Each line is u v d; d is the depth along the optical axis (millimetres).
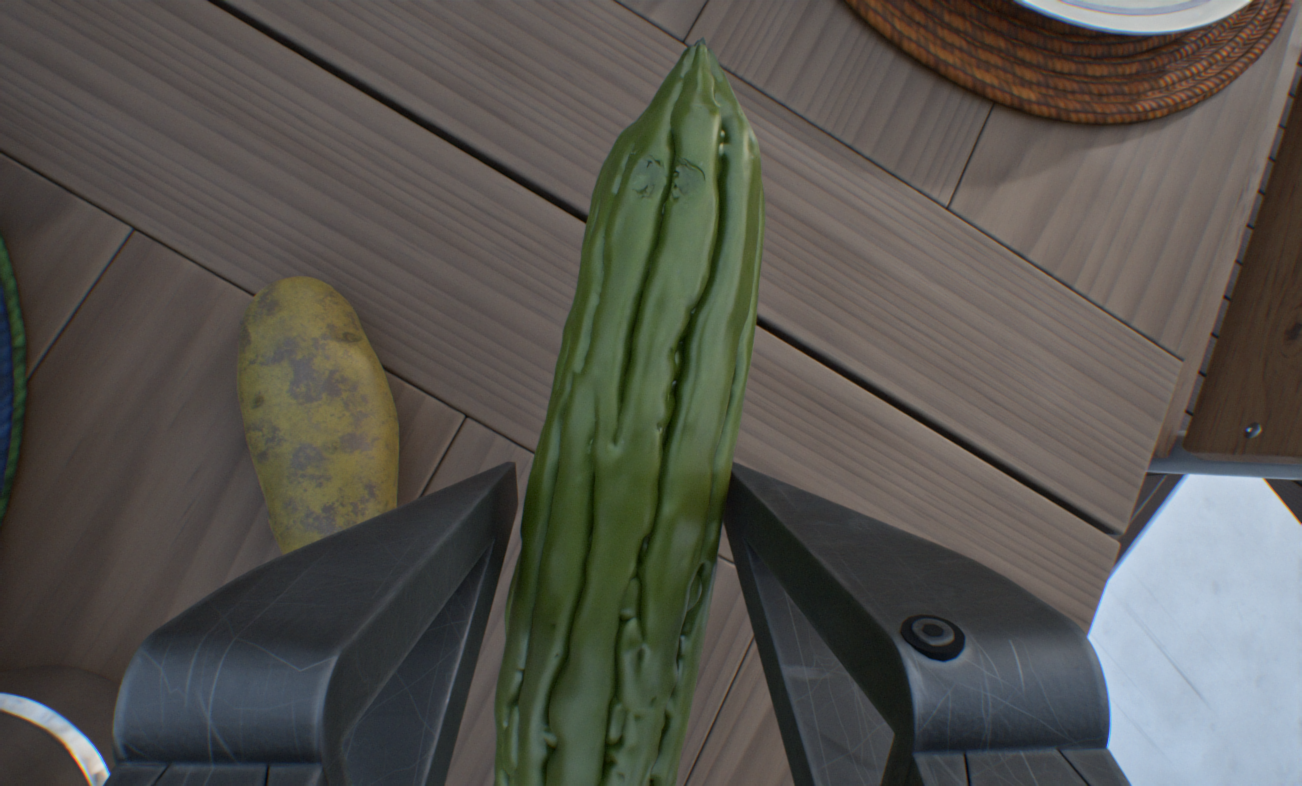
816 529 103
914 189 317
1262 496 481
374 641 78
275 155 268
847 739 102
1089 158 335
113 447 245
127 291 252
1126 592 452
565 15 297
